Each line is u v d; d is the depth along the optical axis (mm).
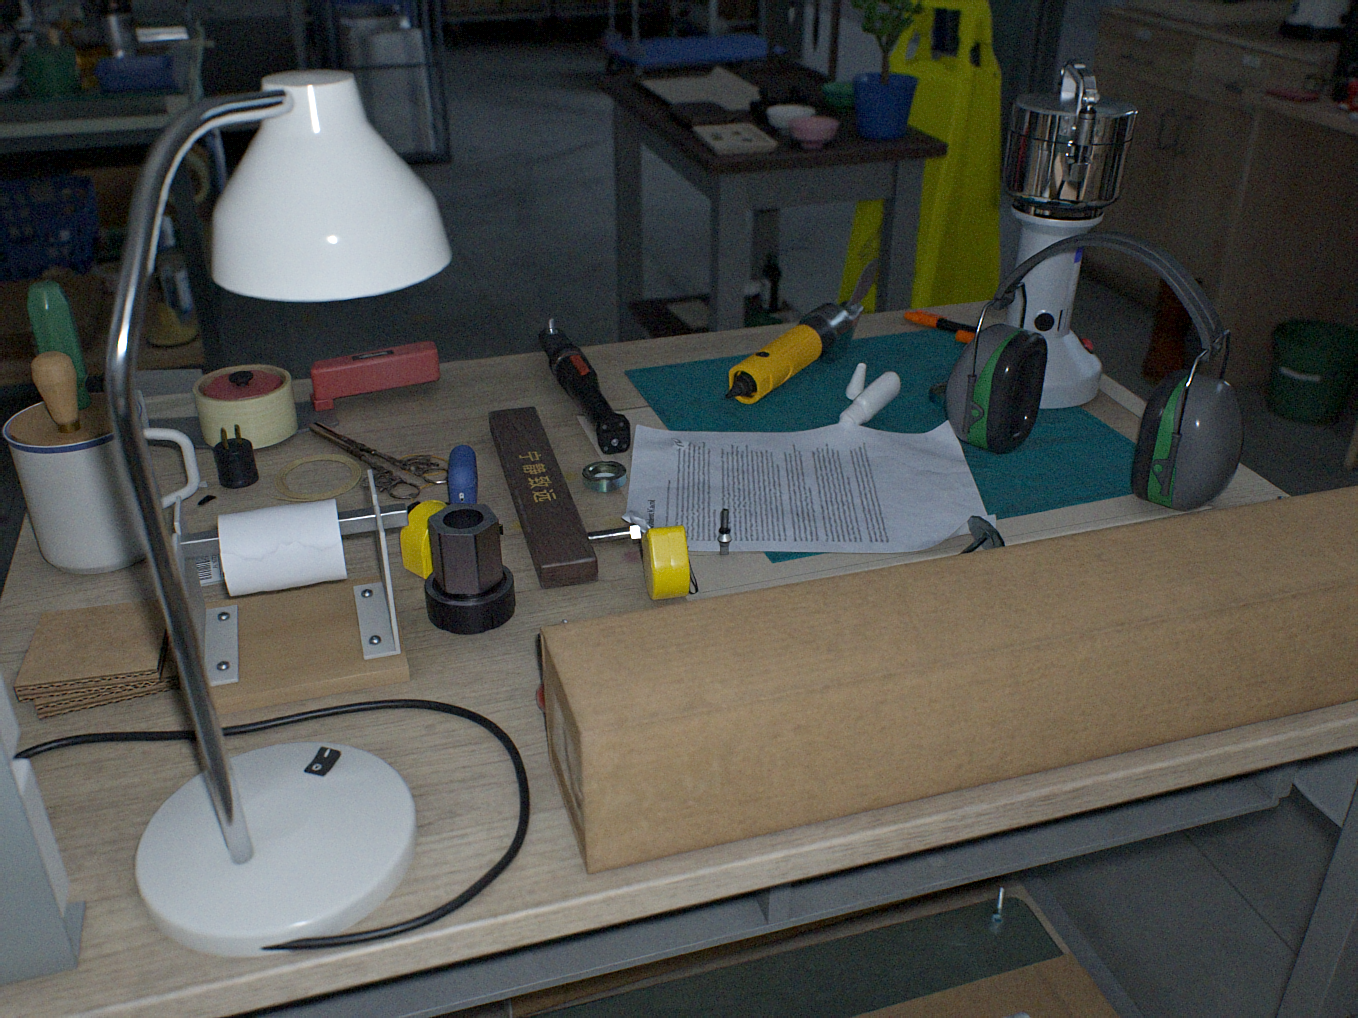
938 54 5048
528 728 789
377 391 1241
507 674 838
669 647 695
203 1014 624
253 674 818
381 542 794
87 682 798
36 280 3179
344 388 1192
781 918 870
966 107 2783
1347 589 757
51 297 893
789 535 993
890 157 2356
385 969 647
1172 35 3424
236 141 5612
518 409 1152
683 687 663
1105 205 1129
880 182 2426
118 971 625
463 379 1267
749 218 4571
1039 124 1100
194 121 532
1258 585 750
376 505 821
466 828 712
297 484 1071
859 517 1018
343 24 5233
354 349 3474
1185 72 3396
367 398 1226
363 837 678
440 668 844
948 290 3037
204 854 664
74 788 741
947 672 688
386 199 613
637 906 680
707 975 1350
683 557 887
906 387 1246
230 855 657
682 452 1114
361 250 604
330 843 671
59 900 619
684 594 901
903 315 1425
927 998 1300
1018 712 721
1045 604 732
